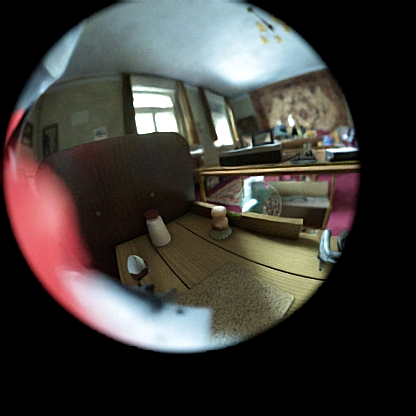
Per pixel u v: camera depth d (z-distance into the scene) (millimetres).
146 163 327
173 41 1174
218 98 3424
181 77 2482
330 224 278
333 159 96
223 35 999
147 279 159
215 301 91
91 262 223
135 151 301
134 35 824
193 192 465
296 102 1985
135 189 316
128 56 1276
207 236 280
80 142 1337
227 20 605
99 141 234
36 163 748
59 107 982
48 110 831
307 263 65
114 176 273
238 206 1322
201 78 2638
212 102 3379
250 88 3213
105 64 1215
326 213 242
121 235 297
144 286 78
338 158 81
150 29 789
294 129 649
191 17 624
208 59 1798
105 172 256
